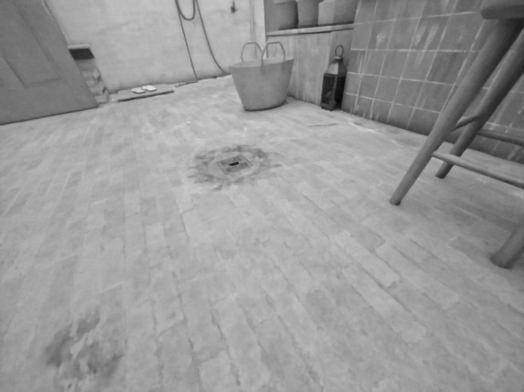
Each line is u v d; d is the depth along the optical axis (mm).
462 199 554
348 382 287
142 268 458
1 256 516
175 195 666
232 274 430
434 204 547
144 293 412
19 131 1361
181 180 735
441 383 279
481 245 440
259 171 743
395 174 667
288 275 419
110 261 479
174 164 834
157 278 436
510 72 423
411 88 850
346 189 625
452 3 664
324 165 743
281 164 771
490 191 571
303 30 1195
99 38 1919
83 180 787
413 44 791
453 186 599
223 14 2281
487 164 673
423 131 868
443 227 485
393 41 845
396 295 373
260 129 1067
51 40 1422
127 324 368
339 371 297
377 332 331
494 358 296
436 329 328
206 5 2170
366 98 1037
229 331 348
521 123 629
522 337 312
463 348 307
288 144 902
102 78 2072
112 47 1992
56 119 1534
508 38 313
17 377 319
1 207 685
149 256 482
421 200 563
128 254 492
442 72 747
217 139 1005
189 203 628
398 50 841
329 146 857
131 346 341
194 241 508
